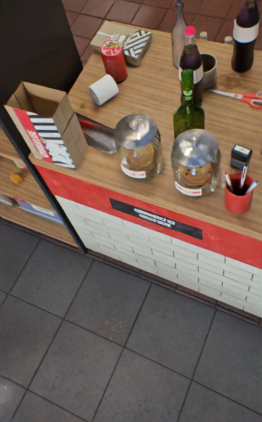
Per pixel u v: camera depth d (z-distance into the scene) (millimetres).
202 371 1924
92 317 2104
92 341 2052
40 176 1616
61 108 1227
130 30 1607
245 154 1249
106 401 1926
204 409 1858
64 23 1468
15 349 2090
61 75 1540
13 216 2320
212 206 1274
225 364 1924
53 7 1391
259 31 2812
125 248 1894
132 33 1598
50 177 1550
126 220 1588
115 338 2042
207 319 2022
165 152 1388
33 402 1970
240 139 1369
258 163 1319
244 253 1383
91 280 2193
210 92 1474
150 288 2129
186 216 1334
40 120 1220
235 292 1753
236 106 1431
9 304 2199
